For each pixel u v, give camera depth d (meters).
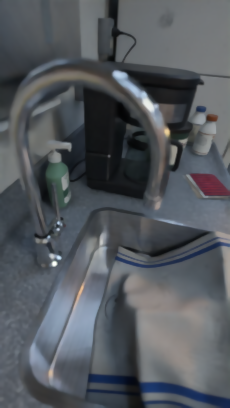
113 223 0.594
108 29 0.780
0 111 0.264
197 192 0.662
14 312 0.341
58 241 0.466
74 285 0.484
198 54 0.858
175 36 0.838
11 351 0.299
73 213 0.544
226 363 0.322
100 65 0.178
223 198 0.645
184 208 0.595
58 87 0.199
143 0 0.792
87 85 0.190
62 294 0.403
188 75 0.405
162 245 0.607
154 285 0.510
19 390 0.267
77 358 0.430
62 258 0.430
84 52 0.709
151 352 0.363
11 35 0.222
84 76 0.182
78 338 0.459
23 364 0.287
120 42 0.892
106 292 0.547
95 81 0.183
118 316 0.467
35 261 0.420
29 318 0.335
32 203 0.312
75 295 0.514
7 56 0.222
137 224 0.574
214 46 0.830
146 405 0.331
